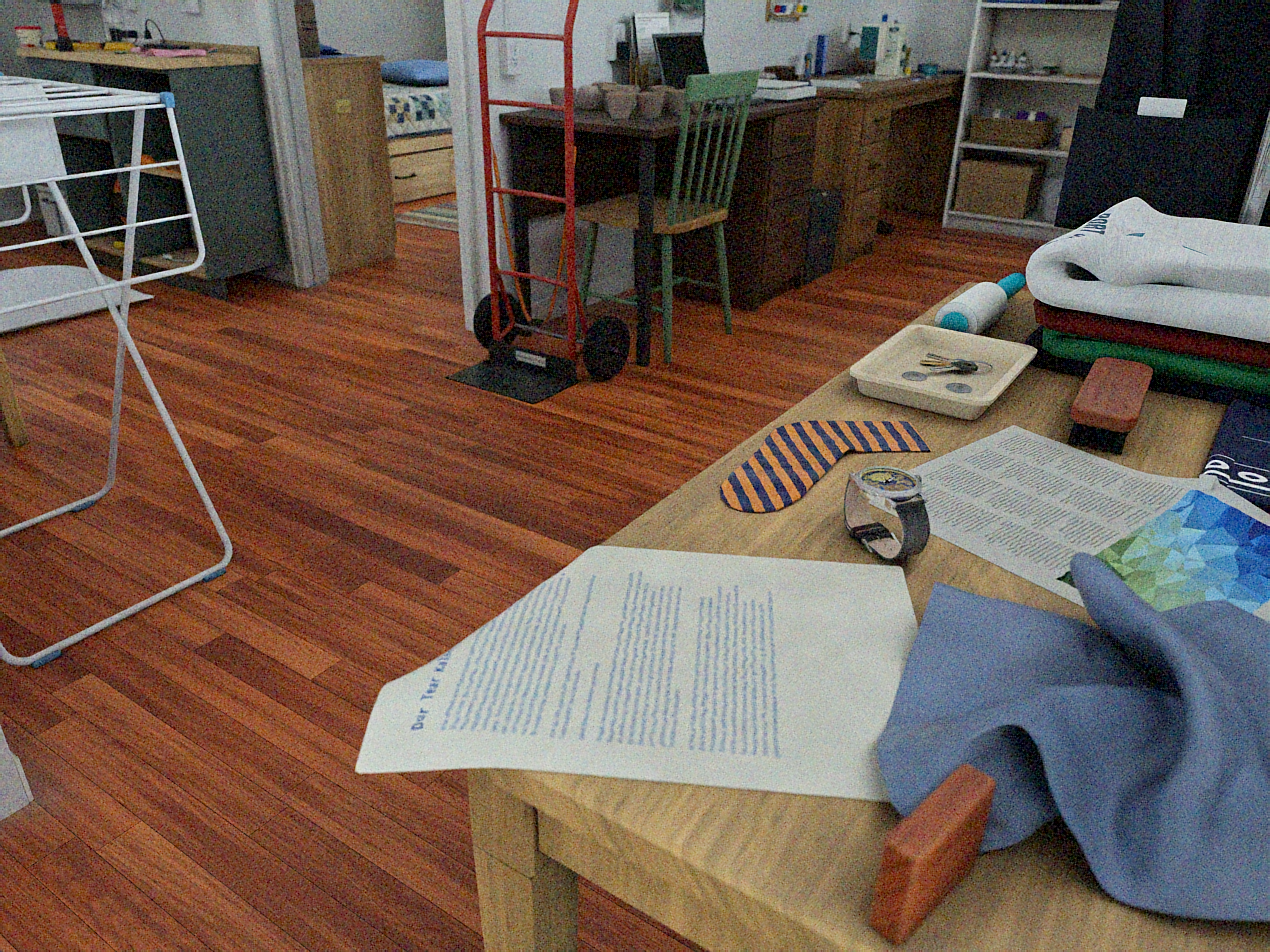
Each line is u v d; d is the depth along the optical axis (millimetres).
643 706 503
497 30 2946
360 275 4047
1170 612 580
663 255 3036
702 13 3848
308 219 3773
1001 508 704
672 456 2523
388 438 2594
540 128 3148
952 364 948
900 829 368
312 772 1490
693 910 481
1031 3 4488
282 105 3564
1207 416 867
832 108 4016
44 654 1716
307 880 1311
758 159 3435
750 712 500
